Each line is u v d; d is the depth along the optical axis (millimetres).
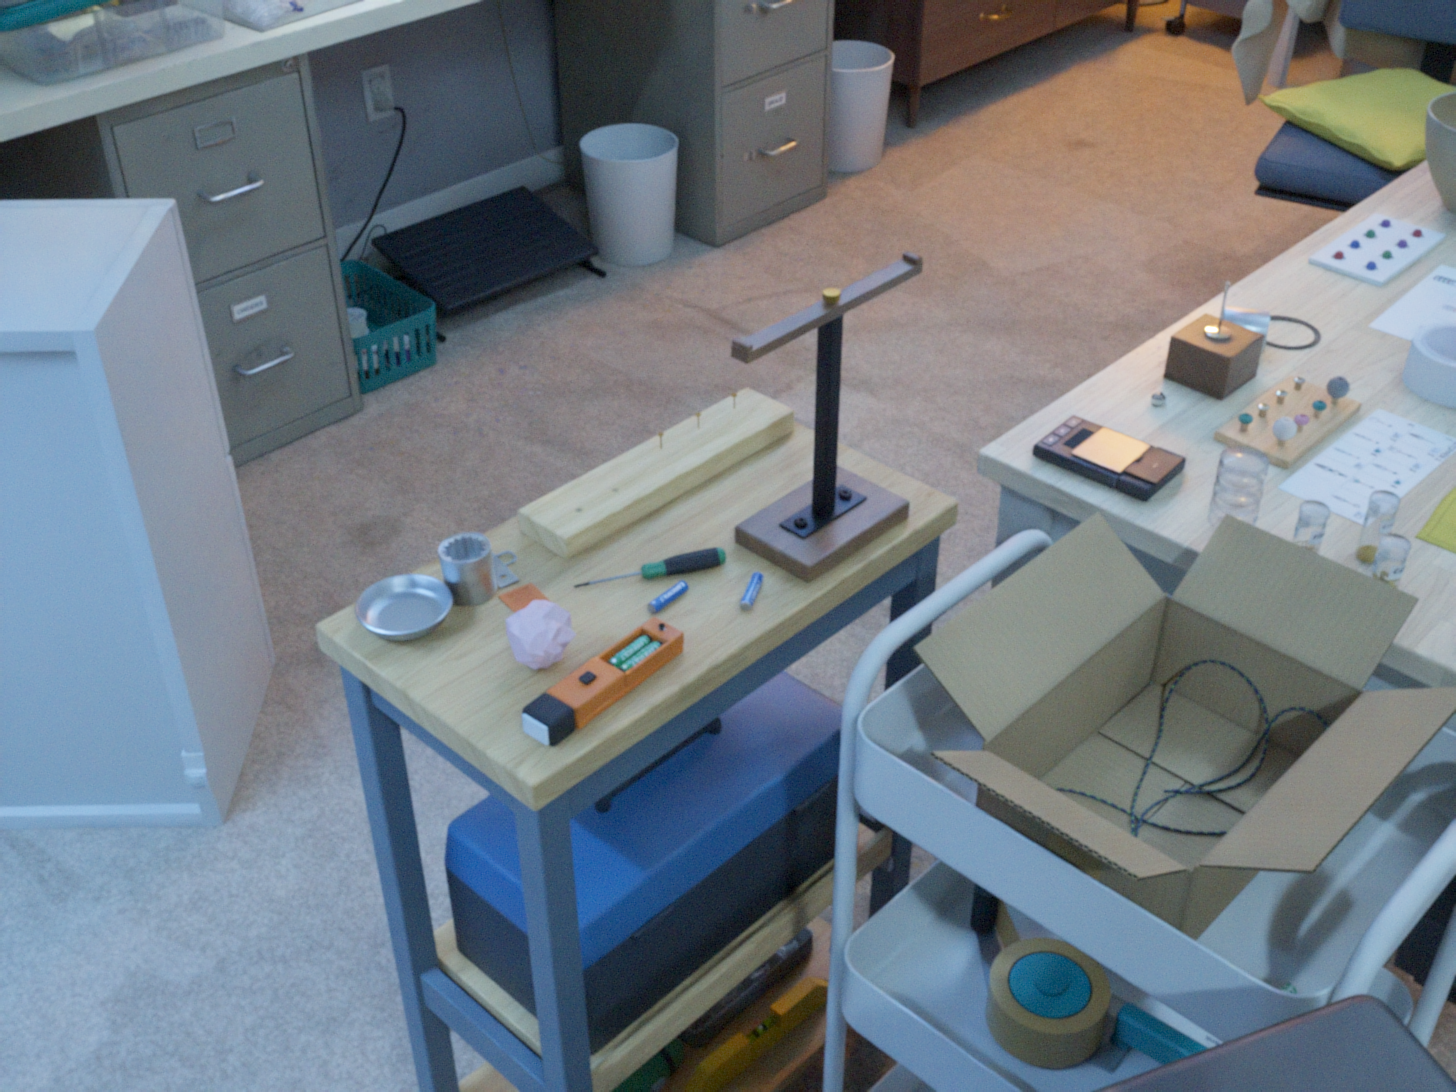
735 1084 1779
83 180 2607
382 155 3566
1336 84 3055
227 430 2889
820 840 1679
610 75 3662
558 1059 1423
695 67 3460
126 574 1987
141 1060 1911
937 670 1256
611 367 3234
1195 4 4737
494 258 3407
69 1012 1967
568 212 3827
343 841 2195
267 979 2007
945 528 1511
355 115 3473
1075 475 1542
